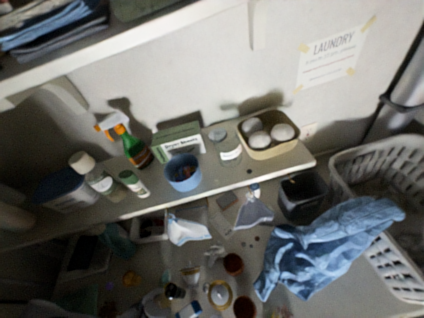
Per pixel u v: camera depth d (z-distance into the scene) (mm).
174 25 247
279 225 826
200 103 667
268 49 563
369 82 703
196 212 1019
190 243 971
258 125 589
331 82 679
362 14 531
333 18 528
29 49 286
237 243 908
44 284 1032
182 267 911
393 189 860
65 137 689
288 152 572
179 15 240
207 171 613
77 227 622
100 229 870
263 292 737
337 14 522
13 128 634
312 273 723
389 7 528
